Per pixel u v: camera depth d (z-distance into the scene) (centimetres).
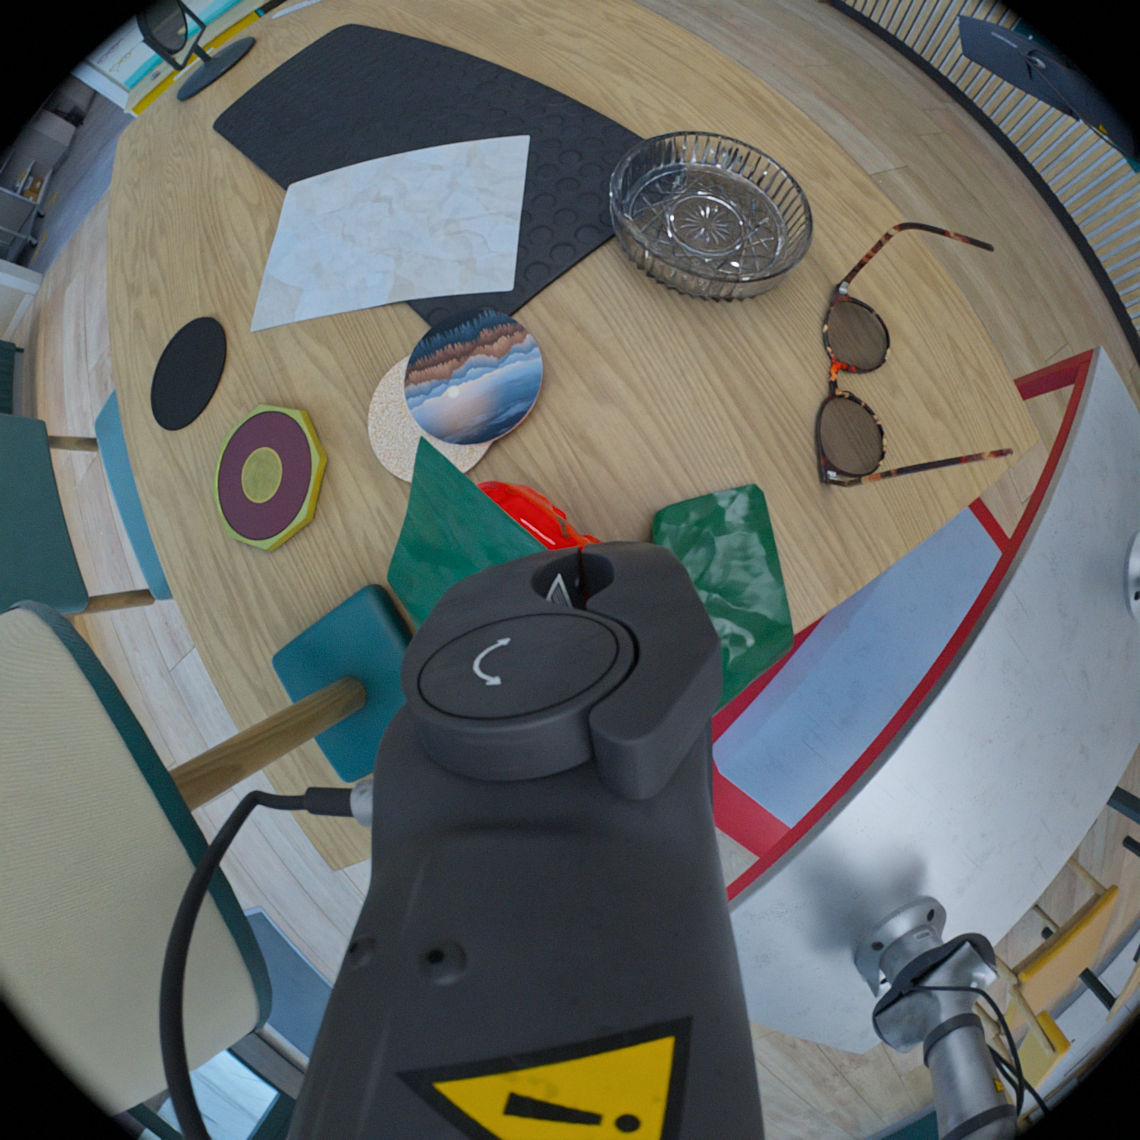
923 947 29.5
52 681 6.6
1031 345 92.2
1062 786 32.6
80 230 113.8
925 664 70.2
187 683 115.7
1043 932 98.9
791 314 28.4
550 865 6.0
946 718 33.5
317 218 29.7
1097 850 97.0
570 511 30.2
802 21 86.5
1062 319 89.6
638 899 5.7
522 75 27.7
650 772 7.0
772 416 28.9
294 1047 127.3
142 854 6.4
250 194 30.5
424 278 29.5
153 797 7.4
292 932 119.4
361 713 29.4
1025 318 91.7
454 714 8.0
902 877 34.5
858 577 29.1
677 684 7.8
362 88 28.7
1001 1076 84.5
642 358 29.3
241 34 29.0
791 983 35.9
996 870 33.7
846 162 26.8
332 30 28.1
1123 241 55.7
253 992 7.7
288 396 31.1
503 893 5.5
